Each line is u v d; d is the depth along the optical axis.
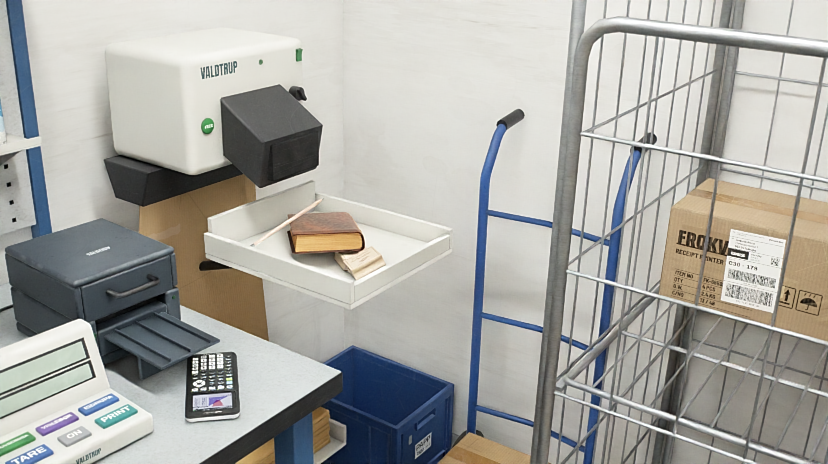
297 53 1.847
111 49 1.728
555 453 2.487
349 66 2.510
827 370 1.957
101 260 1.432
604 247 2.201
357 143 2.578
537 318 2.386
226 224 1.753
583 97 1.227
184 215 1.935
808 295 1.578
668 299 1.242
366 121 2.533
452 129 2.366
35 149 1.722
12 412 1.201
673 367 2.140
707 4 1.877
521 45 2.169
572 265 2.271
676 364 2.178
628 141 1.208
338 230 1.678
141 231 1.843
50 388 1.245
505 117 2.124
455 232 2.463
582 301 2.286
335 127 2.562
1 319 1.587
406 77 2.404
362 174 2.603
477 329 2.256
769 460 2.105
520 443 2.553
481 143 2.324
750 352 2.054
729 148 1.942
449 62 2.308
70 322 1.304
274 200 1.857
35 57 1.713
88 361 1.293
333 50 2.472
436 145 2.413
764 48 1.060
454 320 2.561
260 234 1.839
